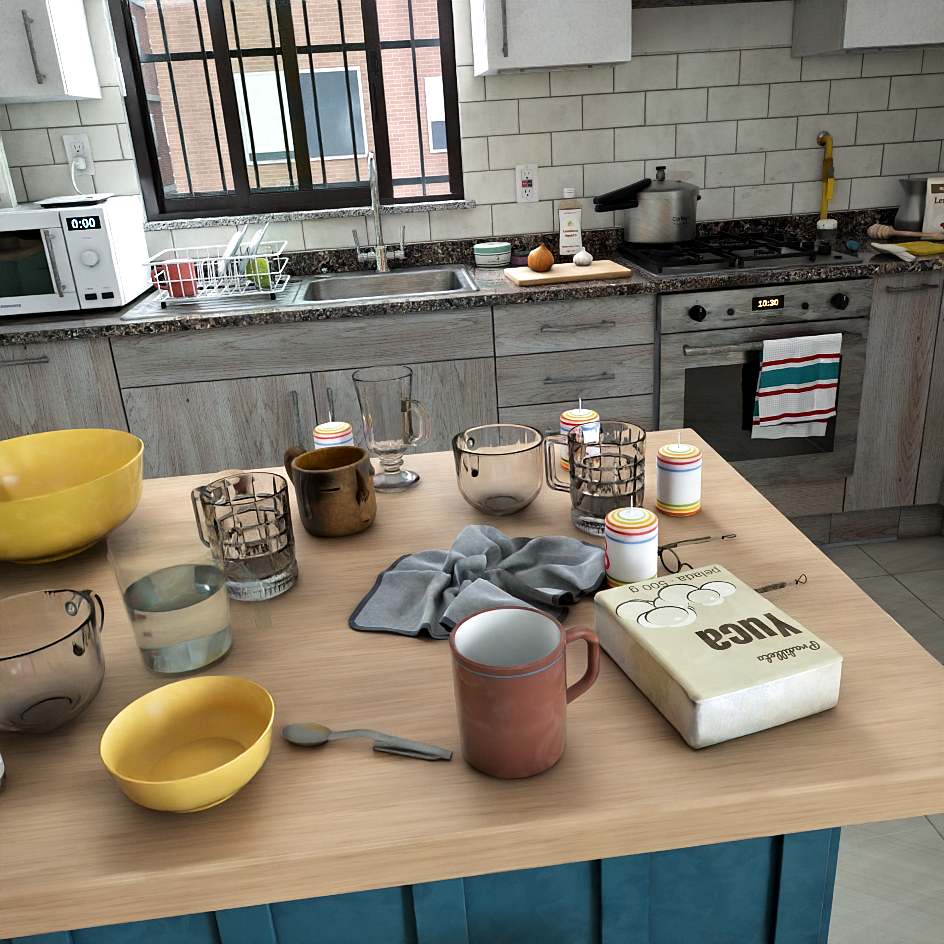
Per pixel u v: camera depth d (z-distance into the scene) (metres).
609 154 2.815
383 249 2.718
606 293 2.337
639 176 2.850
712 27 2.712
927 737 0.635
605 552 0.854
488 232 2.861
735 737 0.640
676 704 0.645
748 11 2.707
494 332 2.382
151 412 2.356
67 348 2.271
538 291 2.314
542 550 0.920
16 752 0.680
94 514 0.952
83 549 1.012
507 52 2.324
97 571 0.962
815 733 0.646
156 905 0.568
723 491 1.062
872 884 1.605
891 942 1.493
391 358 2.376
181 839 0.585
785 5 2.713
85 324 2.251
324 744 0.667
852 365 2.489
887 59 2.805
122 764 0.631
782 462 2.575
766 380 2.406
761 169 2.886
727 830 0.600
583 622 0.806
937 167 2.949
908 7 2.435
